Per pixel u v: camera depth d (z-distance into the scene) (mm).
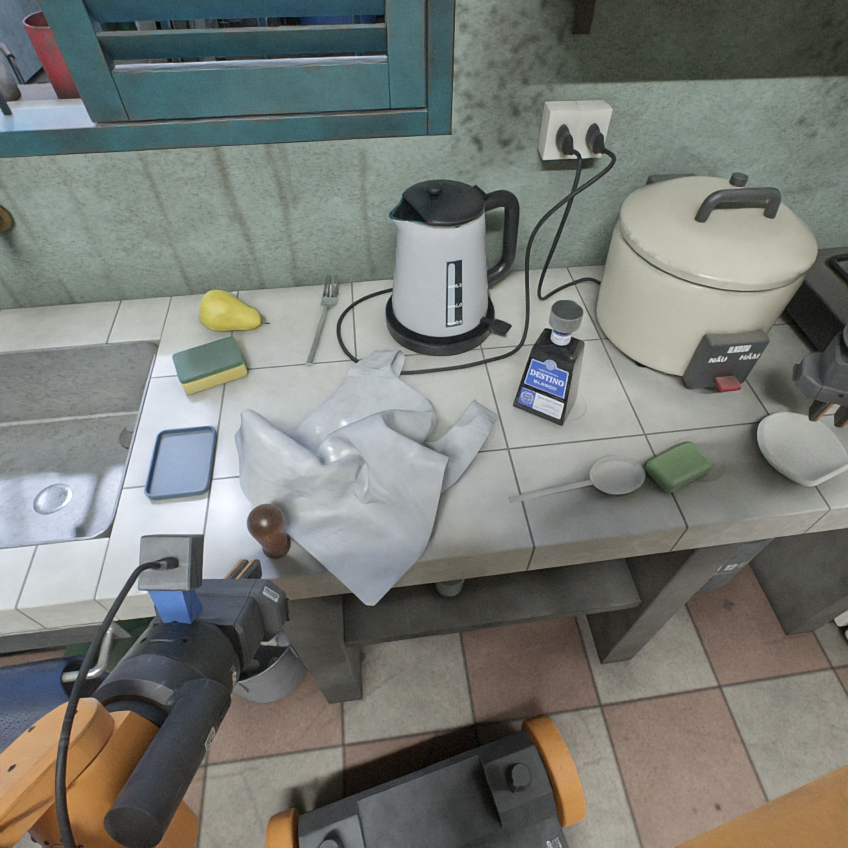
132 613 670
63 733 282
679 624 1420
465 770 1047
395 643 1380
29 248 870
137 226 867
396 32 714
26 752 322
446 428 793
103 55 690
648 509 715
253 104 757
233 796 1172
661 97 824
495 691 1313
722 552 891
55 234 858
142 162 794
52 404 974
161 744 340
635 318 799
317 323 930
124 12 671
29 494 902
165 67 718
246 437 665
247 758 1217
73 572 648
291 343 898
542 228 973
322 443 701
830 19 771
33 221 838
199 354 834
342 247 948
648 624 1144
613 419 809
